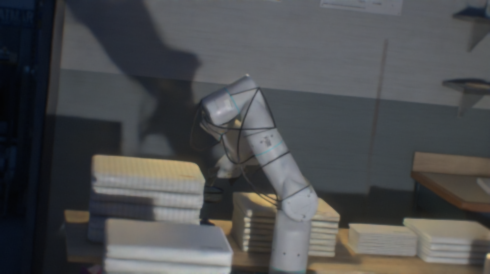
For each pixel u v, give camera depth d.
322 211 3.834
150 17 4.896
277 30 5.031
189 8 4.925
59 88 4.873
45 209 4.962
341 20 5.086
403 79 5.209
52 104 4.874
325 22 5.072
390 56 5.172
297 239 3.431
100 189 3.589
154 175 3.624
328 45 5.097
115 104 4.941
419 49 5.196
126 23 4.879
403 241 3.950
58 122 4.903
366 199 5.292
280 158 3.325
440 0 5.169
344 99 5.166
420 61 5.209
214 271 2.867
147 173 3.642
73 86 4.885
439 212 4.994
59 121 4.903
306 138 5.165
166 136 5.020
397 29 5.153
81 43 4.855
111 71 4.908
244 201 3.837
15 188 7.181
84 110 4.917
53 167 4.939
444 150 5.327
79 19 4.832
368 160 5.253
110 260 2.833
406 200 5.337
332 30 5.086
